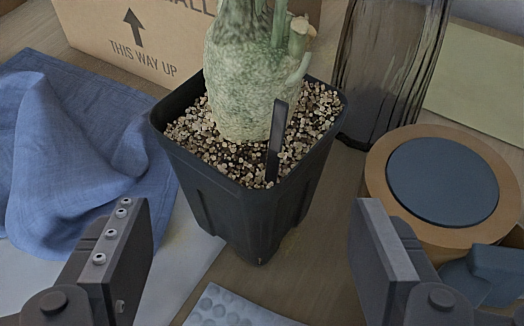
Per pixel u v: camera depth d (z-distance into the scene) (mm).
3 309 296
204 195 276
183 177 269
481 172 297
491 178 295
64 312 81
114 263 95
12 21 497
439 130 325
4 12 502
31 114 370
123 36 405
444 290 86
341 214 343
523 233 276
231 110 219
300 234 332
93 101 416
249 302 296
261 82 200
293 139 244
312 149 231
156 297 302
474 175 295
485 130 396
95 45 440
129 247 105
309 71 446
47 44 471
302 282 309
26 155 342
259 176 235
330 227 336
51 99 388
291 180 229
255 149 235
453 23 496
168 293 303
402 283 92
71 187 313
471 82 436
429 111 413
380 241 104
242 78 200
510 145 388
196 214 312
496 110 412
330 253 323
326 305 299
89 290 90
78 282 89
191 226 336
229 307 294
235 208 248
